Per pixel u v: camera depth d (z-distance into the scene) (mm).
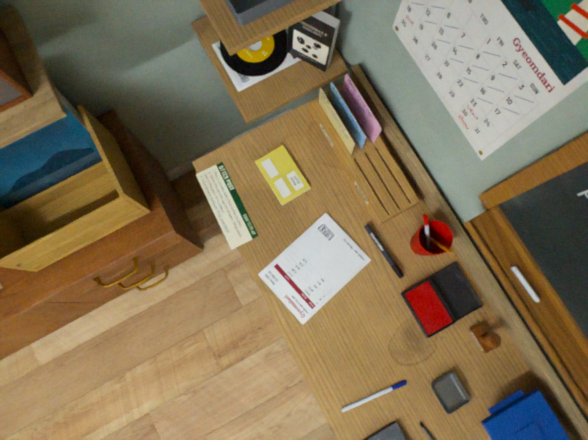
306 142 1030
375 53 923
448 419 905
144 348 1812
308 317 946
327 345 938
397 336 940
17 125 769
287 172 1009
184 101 1440
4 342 1407
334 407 913
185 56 1232
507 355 929
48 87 783
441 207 933
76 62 1045
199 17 1118
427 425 904
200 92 1439
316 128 1037
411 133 953
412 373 924
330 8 992
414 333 940
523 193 677
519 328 882
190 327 1826
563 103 533
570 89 512
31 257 1096
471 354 930
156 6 1013
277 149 1020
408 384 920
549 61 520
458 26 638
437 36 695
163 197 1375
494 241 765
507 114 635
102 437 1747
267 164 1013
